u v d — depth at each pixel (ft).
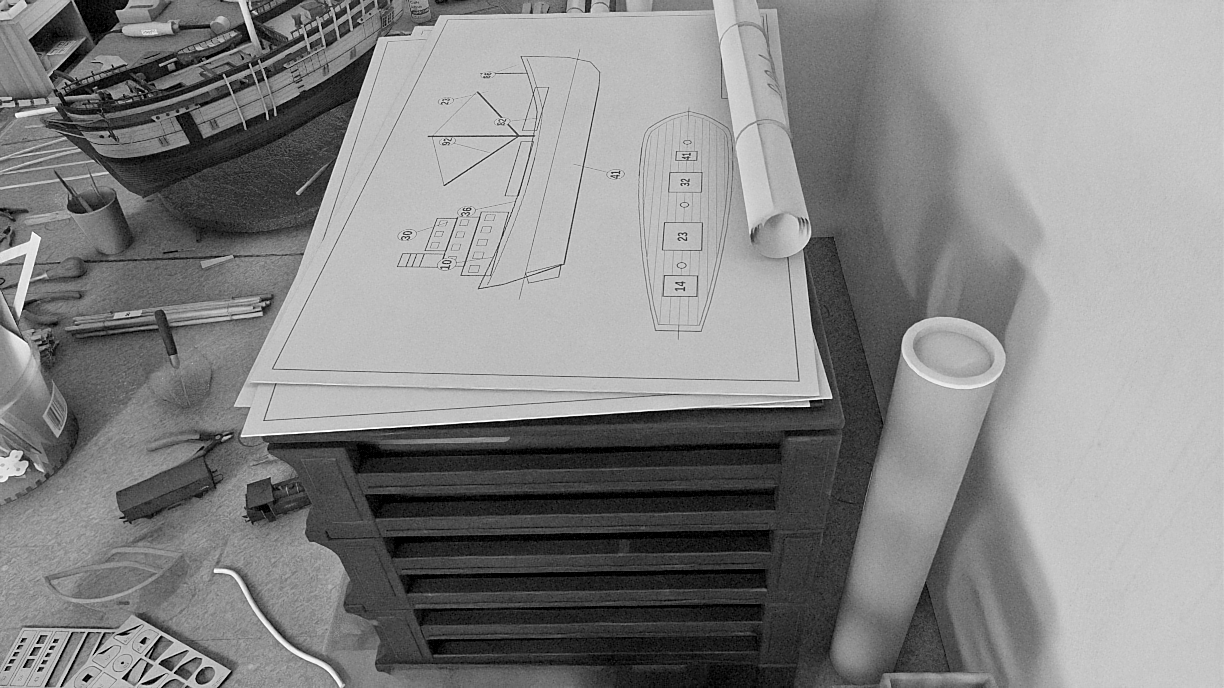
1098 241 1.984
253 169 5.167
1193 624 1.670
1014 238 2.446
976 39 2.685
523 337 1.964
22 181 5.425
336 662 3.049
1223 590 1.577
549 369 1.887
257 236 4.874
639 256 2.147
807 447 1.833
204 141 4.658
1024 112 2.356
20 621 3.234
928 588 3.334
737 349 1.897
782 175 2.106
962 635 2.969
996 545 2.643
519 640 2.542
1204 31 1.584
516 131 2.601
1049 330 2.245
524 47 2.995
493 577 2.360
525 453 2.007
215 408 3.953
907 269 3.489
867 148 4.077
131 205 5.166
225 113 4.677
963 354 1.971
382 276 2.147
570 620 2.392
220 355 4.201
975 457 2.798
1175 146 1.682
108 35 6.906
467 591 2.283
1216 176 1.563
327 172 5.098
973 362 1.952
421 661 2.538
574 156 2.486
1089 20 1.995
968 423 1.972
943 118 3.008
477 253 2.191
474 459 1.944
